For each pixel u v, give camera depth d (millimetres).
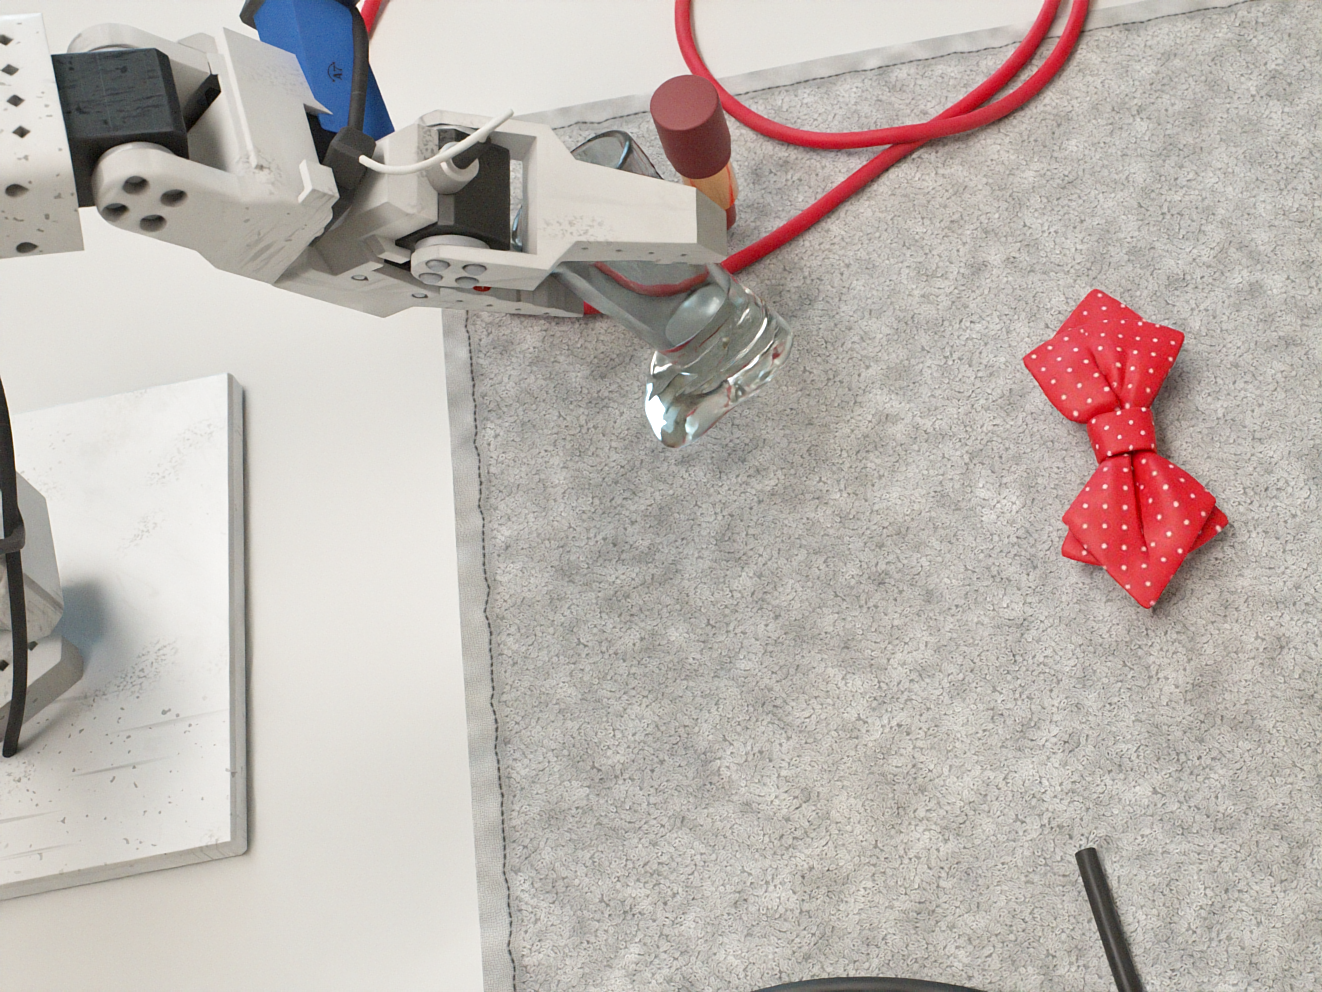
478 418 682
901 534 646
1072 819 597
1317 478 640
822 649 630
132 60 482
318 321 712
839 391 673
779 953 588
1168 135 707
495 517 664
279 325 713
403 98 755
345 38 531
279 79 517
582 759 622
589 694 631
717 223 568
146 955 611
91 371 712
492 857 610
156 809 620
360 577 663
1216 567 630
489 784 621
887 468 658
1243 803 594
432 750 633
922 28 745
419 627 653
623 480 665
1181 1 734
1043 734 610
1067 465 651
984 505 648
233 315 717
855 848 600
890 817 603
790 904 594
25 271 735
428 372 697
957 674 622
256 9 543
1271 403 654
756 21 755
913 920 588
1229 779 598
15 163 452
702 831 607
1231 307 672
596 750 623
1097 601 629
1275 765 599
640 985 588
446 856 616
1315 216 686
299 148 507
